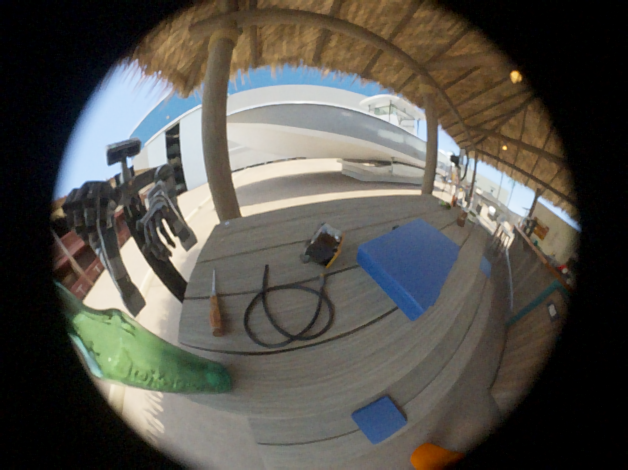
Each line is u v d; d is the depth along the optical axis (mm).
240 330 190
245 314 216
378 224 493
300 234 448
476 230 418
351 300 251
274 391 97
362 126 2351
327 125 2268
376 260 270
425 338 140
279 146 2709
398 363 120
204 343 140
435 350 234
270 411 57
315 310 238
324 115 2070
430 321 166
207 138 412
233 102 7074
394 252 285
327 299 252
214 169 539
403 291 201
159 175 226
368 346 166
